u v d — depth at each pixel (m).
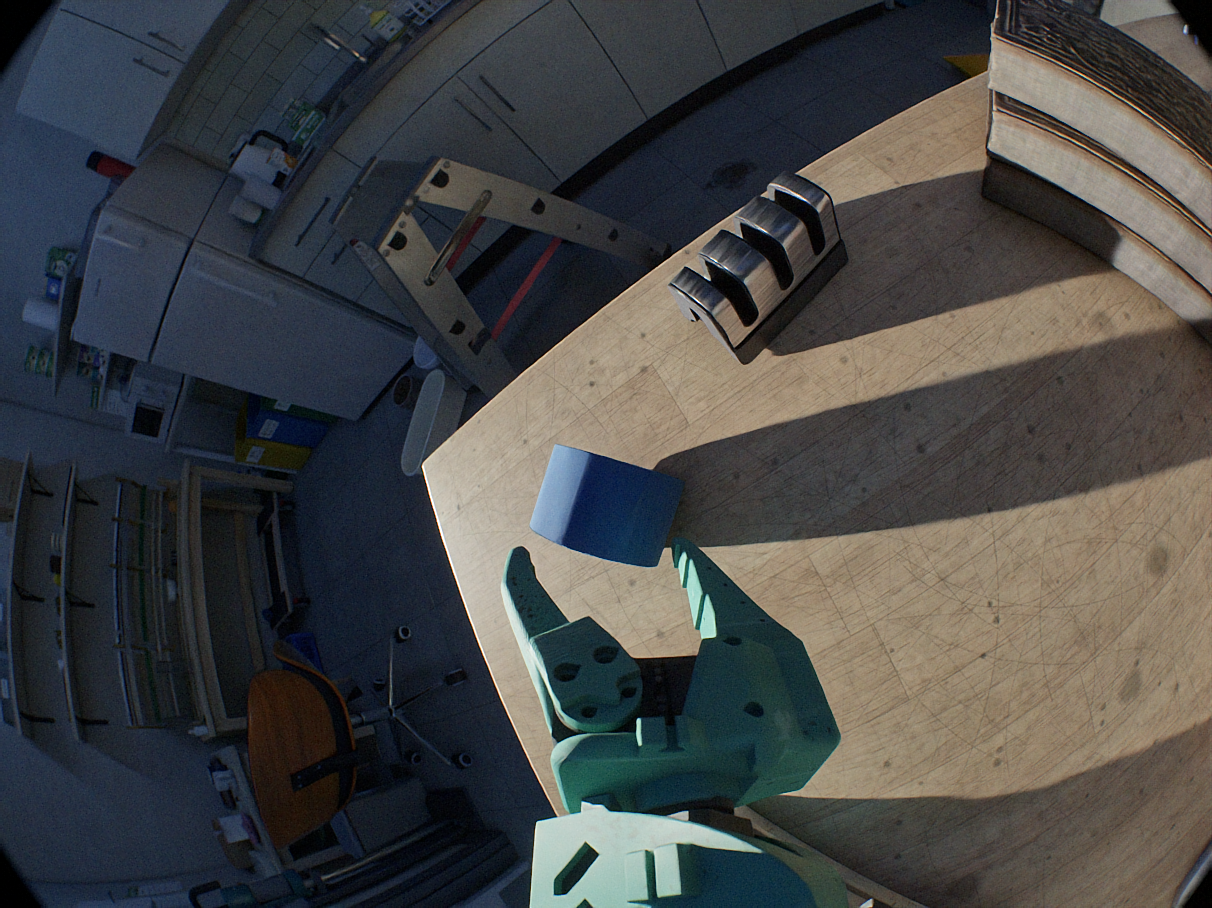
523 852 1.122
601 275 1.350
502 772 1.216
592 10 0.805
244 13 0.519
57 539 0.830
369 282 1.348
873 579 0.162
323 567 1.917
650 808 0.071
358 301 1.390
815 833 0.144
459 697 1.348
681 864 0.051
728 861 0.051
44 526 0.839
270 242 0.996
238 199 0.894
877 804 0.135
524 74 0.939
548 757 0.218
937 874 0.105
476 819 1.225
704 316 0.174
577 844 0.070
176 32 0.325
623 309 0.244
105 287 0.636
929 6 0.829
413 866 0.959
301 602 1.895
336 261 1.202
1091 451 0.115
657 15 0.867
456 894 0.855
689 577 0.150
